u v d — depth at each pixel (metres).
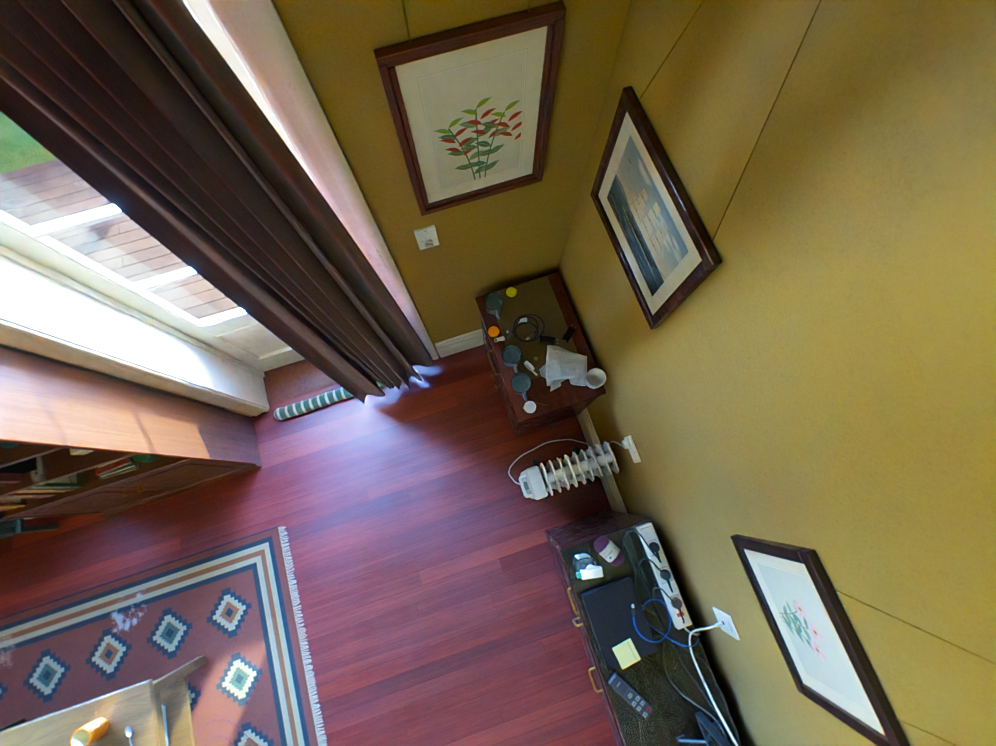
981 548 0.593
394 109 0.992
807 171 0.671
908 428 0.641
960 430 0.572
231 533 2.524
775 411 0.914
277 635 2.378
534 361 1.954
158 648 2.370
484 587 2.431
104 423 1.616
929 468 0.629
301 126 0.978
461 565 2.462
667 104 0.945
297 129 0.981
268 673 2.332
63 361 1.550
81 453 1.716
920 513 0.664
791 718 1.257
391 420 2.682
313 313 1.482
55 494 2.003
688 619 1.643
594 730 2.249
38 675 2.345
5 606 2.441
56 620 2.413
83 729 1.871
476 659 2.340
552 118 1.207
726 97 0.781
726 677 1.650
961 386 0.555
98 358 1.577
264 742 2.251
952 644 0.674
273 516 2.545
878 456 0.705
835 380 0.741
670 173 0.984
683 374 1.247
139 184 0.817
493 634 2.370
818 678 1.040
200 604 2.424
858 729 0.937
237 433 2.472
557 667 2.325
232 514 2.551
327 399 2.655
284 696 2.303
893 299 0.604
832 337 0.720
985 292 0.500
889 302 0.611
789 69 0.642
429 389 2.729
